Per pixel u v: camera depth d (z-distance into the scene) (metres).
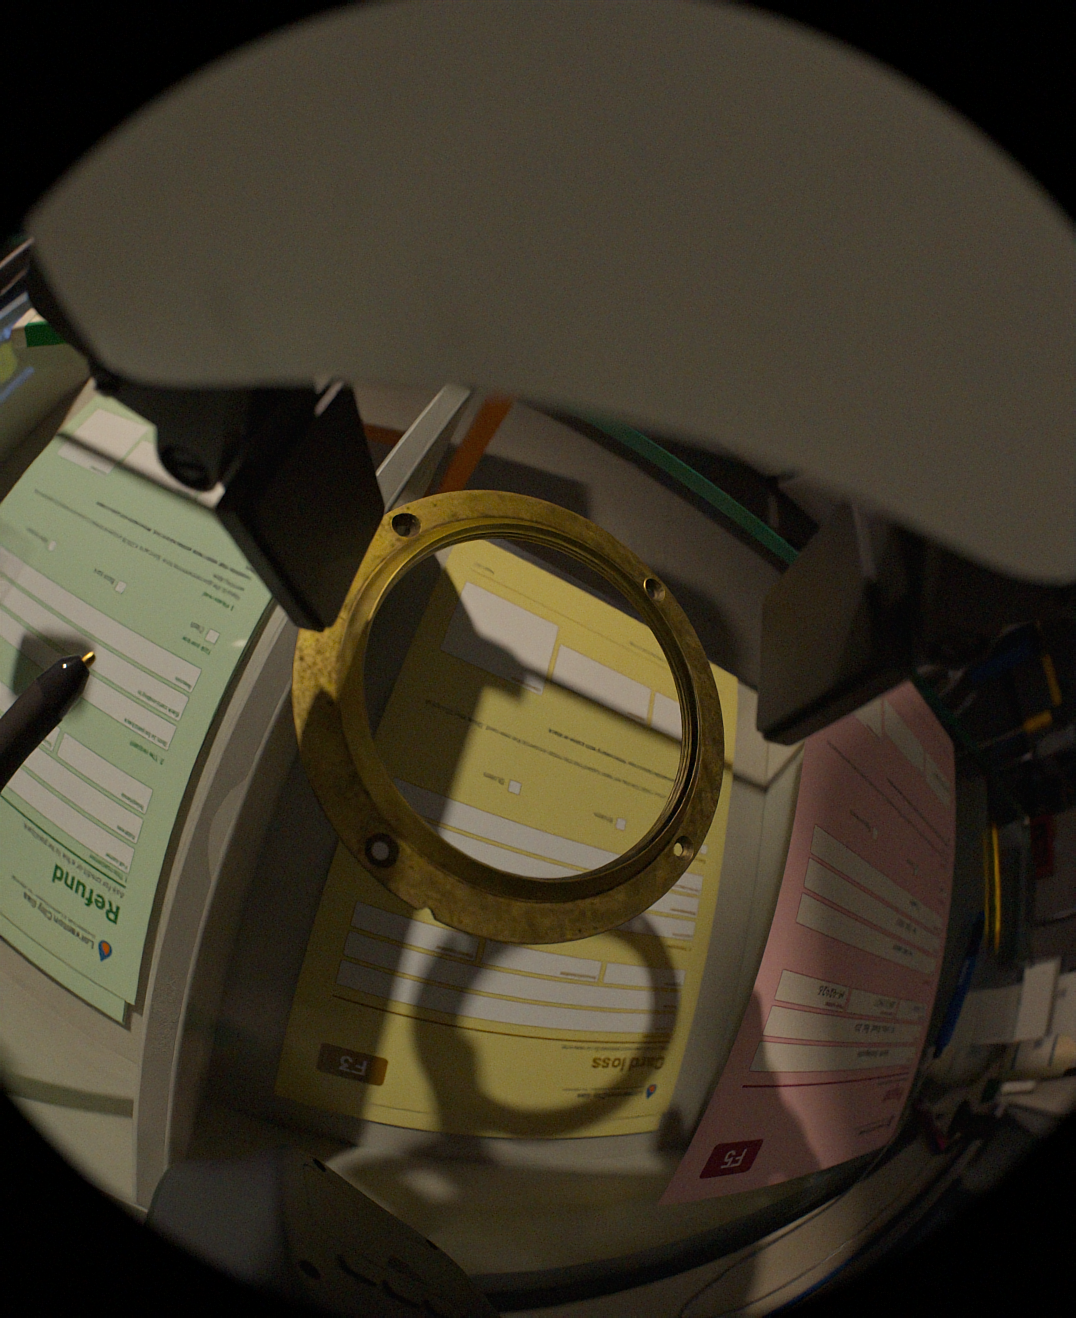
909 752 0.234
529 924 0.105
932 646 0.052
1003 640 1.477
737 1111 0.106
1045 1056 0.181
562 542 0.151
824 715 0.069
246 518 0.057
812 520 1.511
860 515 0.063
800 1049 0.126
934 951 0.192
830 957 0.149
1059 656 4.513
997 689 4.183
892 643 0.053
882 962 0.164
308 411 0.063
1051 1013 0.355
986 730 3.250
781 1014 0.129
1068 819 2.023
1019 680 4.874
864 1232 0.088
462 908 0.100
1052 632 4.256
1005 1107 0.193
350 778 0.100
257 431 0.053
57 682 0.065
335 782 0.098
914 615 0.053
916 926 0.187
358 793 0.100
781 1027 0.127
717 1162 0.094
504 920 0.103
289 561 0.069
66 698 0.067
